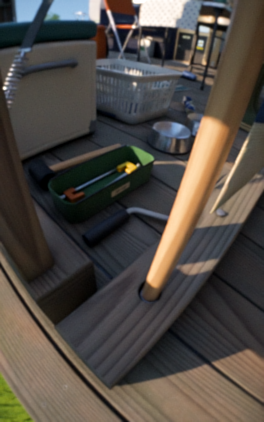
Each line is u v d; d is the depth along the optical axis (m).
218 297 0.365
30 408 0.218
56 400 0.232
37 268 0.234
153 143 0.712
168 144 0.683
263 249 0.454
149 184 0.577
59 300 0.260
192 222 0.149
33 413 0.214
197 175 0.124
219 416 0.225
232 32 0.071
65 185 0.498
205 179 0.123
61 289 0.248
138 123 0.855
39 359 0.270
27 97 0.484
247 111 0.912
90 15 4.208
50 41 0.446
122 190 0.506
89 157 0.605
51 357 0.275
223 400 0.242
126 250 0.426
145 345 0.200
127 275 0.256
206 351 0.297
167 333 0.318
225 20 1.575
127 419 0.226
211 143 0.108
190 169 0.126
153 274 0.207
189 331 0.320
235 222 0.333
